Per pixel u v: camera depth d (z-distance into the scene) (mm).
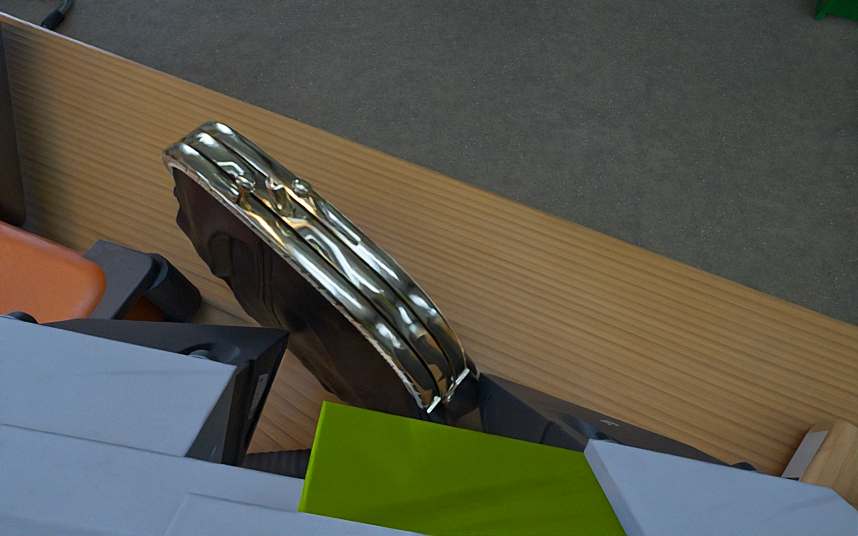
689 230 1236
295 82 1427
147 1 1560
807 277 1185
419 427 51
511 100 1402
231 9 1546
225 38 1496
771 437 166
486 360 177
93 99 224
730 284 189
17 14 1533
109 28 1512
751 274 1188
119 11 1541
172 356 71
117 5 1552
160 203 202
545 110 1388
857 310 1152
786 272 1191
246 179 96
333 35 1502
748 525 67
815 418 169
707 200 1271
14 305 140
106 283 145
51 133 216
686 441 166
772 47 1486
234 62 1458
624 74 1442
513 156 1325
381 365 113
